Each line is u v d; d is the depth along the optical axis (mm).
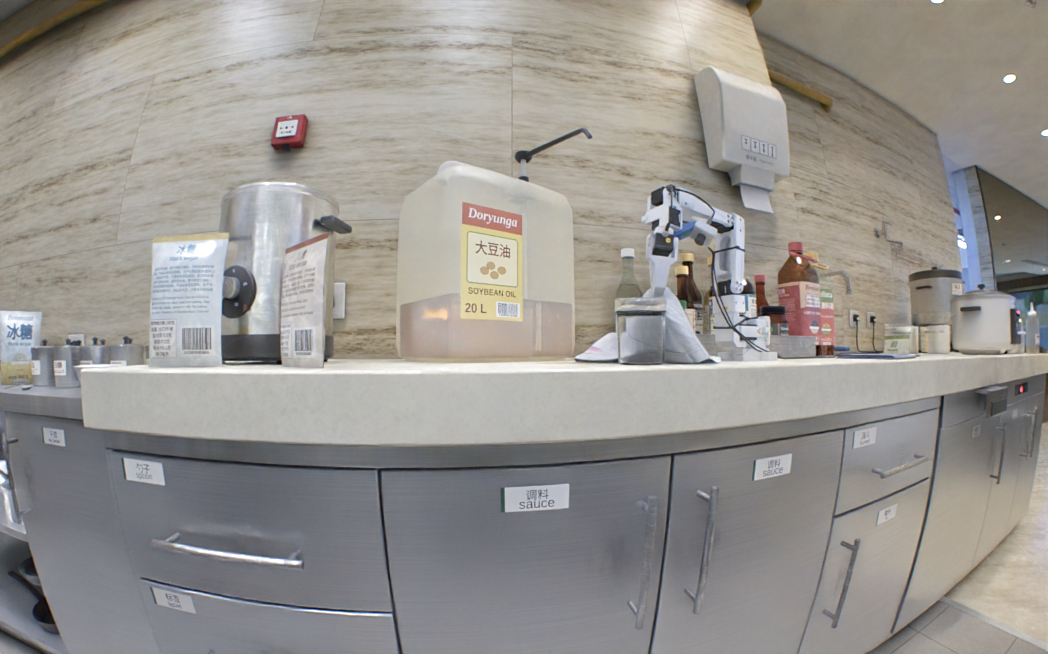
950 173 2505
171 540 398
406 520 474
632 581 522
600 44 1054
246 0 868
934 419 648
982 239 2266
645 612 527
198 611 423
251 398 420
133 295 851
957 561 720
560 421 476
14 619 429
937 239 1964
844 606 609
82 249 806
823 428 574
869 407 567
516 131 1017
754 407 520
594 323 1054
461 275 654
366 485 467
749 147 1024
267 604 445
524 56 1018
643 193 1073
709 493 538
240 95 889
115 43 775
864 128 1824
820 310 924
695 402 504
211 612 427
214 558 393
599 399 483
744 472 547
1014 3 578
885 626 651
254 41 886
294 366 507
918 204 1921
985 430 719
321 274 482
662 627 533
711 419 508
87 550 481
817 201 1725
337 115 941
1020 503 848
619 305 551
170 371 402
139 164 837
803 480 569
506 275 710
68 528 473
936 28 1067
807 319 904
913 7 1023
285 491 450
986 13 759
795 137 1707
